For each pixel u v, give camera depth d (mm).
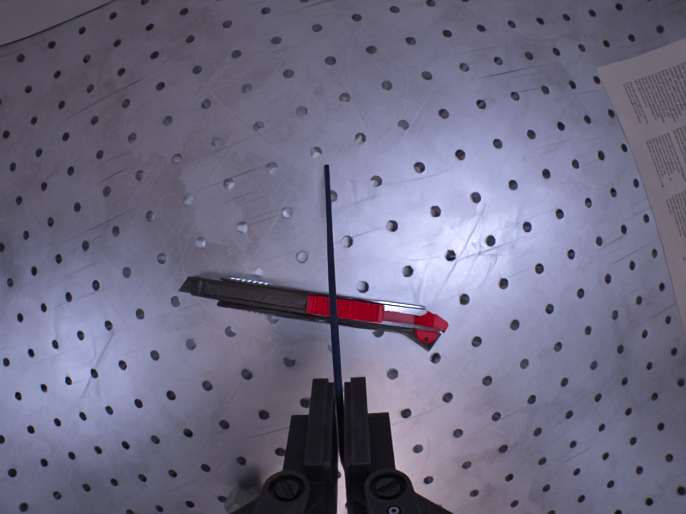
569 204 212
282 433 209
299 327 209
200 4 209
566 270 212
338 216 210
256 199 209
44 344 206
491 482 210
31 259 206
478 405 210
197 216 209
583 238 212
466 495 210
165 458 207
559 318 212
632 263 216
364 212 210
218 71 209
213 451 208
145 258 208
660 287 217
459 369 210
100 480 206
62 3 194
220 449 208
